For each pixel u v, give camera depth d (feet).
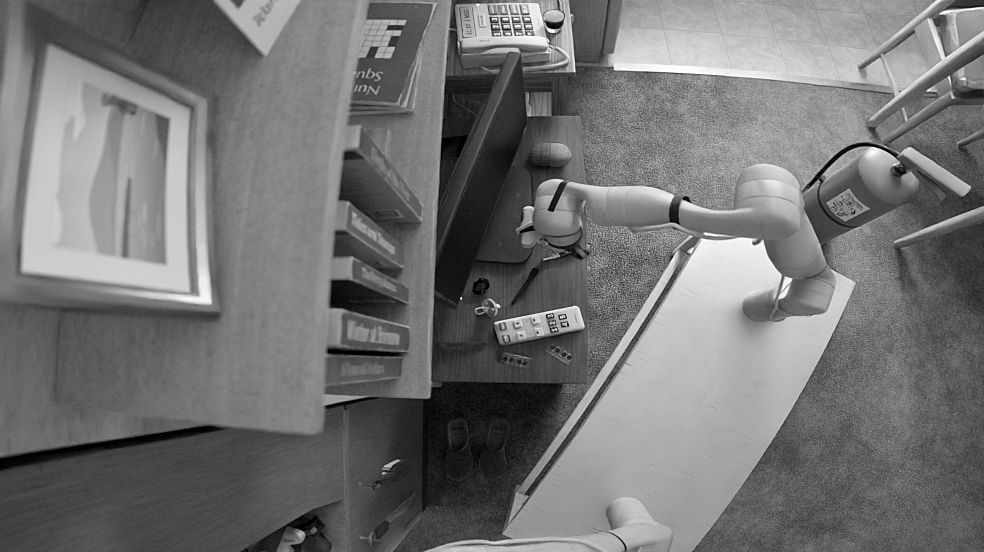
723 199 6.007
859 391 5.431
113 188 0.841
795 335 4.077
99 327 1.066
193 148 1.053
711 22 6.457
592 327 5.902
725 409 4.036
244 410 0.997
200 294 0.995
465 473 5.614
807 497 5.276
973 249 5.539
